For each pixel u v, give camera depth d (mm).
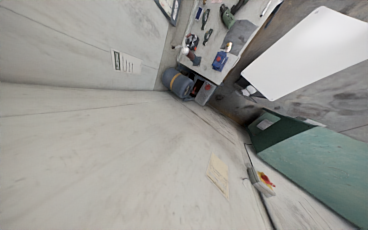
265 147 884
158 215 304
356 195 729
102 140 397
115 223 268
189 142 638
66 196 274
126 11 558
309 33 657
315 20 644
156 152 458
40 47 459
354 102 1178
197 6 890
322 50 651
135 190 320
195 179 443
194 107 1324
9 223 244
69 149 342
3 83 462
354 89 1159
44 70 494
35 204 260
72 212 261
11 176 282
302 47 674
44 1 424
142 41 689
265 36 1314
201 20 897
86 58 543
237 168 663
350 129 1235
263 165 888
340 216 849
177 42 952
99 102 561
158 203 322
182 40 991
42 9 427
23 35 433
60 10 445
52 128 377
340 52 633
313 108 1283
